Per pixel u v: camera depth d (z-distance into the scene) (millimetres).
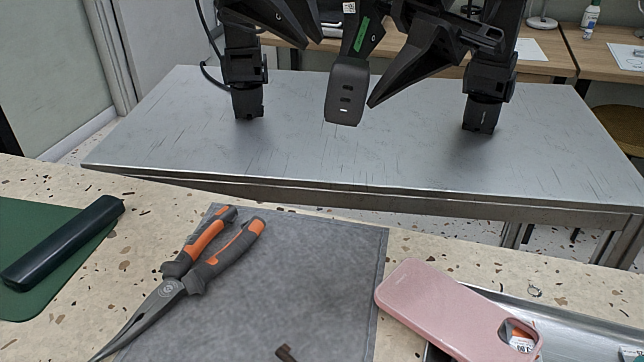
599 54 1439
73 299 481
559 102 905
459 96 927
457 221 1897
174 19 2843
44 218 581
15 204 604
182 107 885
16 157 702
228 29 730
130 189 637
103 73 2477
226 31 732
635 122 1591
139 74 2589
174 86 963
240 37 740
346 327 446
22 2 1939
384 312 468
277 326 450
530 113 867
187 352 428
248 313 464
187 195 626
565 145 774
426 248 544
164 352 428
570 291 491
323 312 464
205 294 483
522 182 688
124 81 2525
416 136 797
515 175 703
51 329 451
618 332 441
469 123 807
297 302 475
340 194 703
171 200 617
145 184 646
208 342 437
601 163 730
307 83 977
